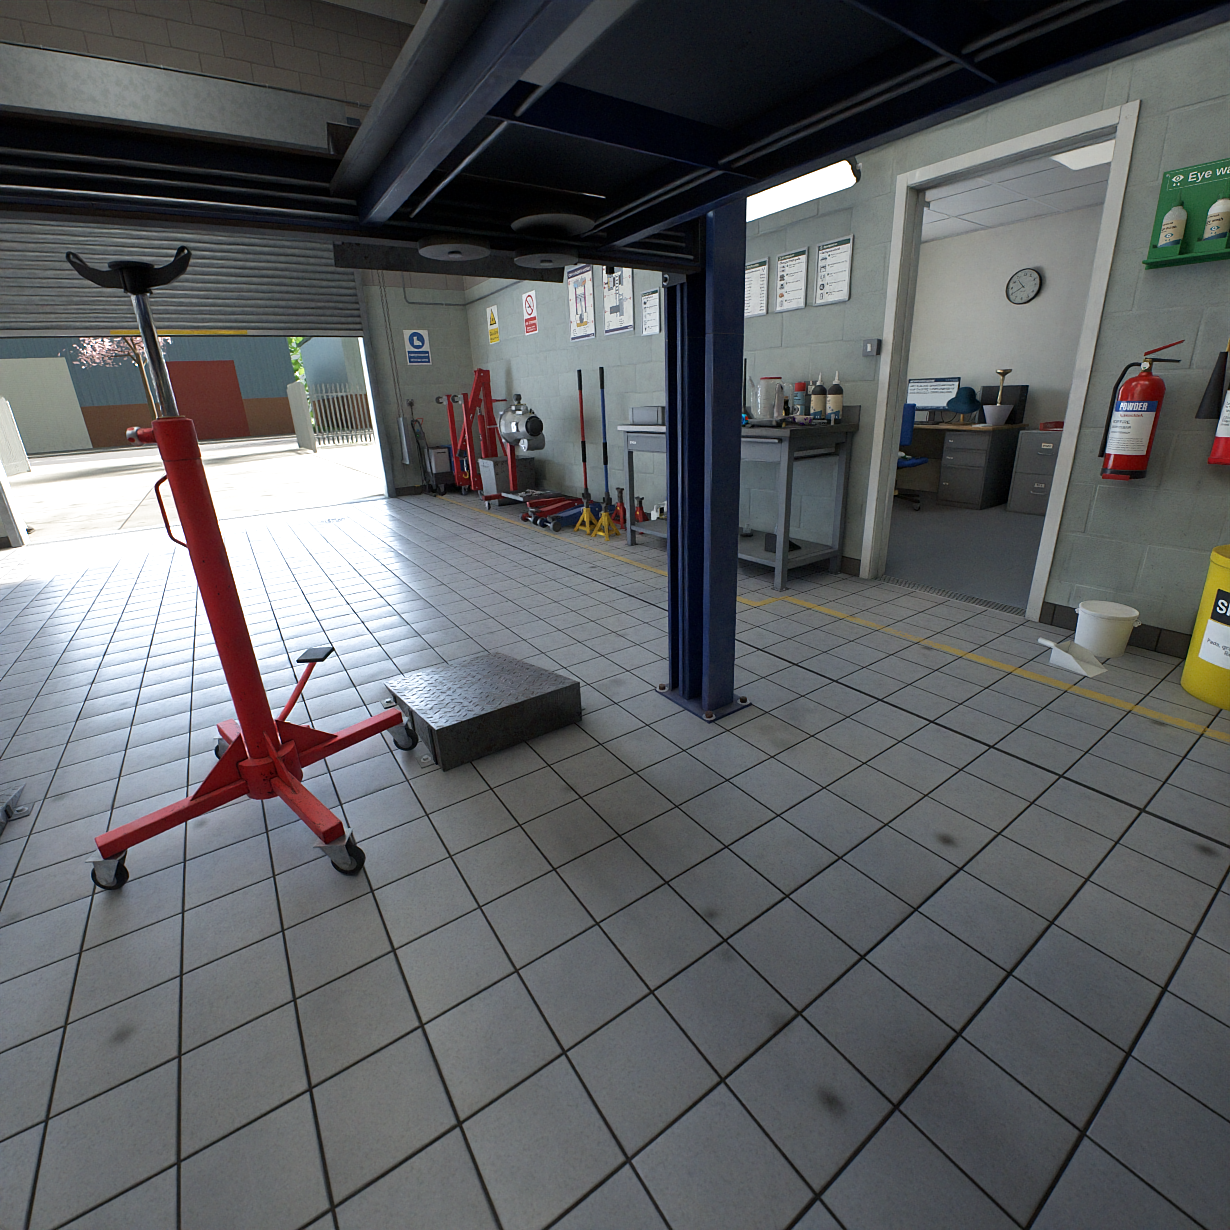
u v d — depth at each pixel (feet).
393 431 23.987
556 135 3.457
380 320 22.620
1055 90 7.365
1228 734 5.968
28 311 16.914
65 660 9.116
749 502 13.634
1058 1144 2.763
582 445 18.309
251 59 18.342
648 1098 3.073
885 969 3.720
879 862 4.586
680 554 6.568
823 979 3.678
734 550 6.333
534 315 19.806
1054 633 8.648
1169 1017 3.303
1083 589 8.471
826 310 10.887
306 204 3.613
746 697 6.998
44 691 8.066
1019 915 4.045
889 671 7.700
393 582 12.536
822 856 4.676
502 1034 3.428
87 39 16.132
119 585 13.239
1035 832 4.801
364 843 5.015
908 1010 3.457
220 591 4.632
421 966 3.875
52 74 15.054
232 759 5.048
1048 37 2.165
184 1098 3.112
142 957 3.973
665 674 7.884
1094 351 7.693
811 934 3.997
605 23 1.835
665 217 4.089
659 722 6.728
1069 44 2.120
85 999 3.673
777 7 2.335
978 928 3.967
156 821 4.623
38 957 3.973
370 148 2.939
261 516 21.481
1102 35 2.037
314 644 9.370
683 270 5.216
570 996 3.643
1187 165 6.541
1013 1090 3.008
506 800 5.507
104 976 3.832
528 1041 3.385
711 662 6.599
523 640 9.212
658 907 4.272
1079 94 7.178
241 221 3.371
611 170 4.041
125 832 4.493
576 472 19.876
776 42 2.583
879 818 5.063
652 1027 3.438
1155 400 6.984
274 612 10.966
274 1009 3.609
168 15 16.951
